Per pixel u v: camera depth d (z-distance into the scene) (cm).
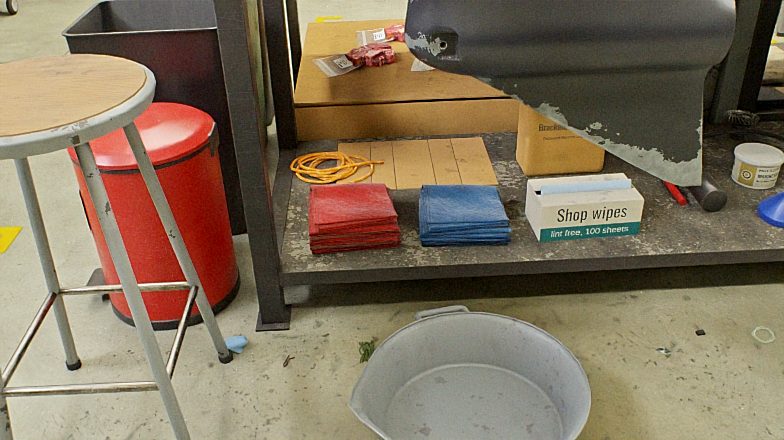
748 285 167.7
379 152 200.0
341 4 387.2
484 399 138.9
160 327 158.8
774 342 150.7
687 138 104.4
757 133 189.1
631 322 157.6
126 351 153.9
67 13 389.3
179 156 141.8
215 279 160.4
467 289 169.4
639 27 89.9
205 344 155.2
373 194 166.0
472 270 154.9
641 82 99.1
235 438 132.7
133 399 141.7
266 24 186.2
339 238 156.6
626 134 103.4
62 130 91.4
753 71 209.5
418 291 169.3
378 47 239.3
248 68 129.3
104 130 95.1
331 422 135.4
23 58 325.5
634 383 141.9
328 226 155.7
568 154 183.6
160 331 159.3
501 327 143.4
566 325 157.4
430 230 156.9
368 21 277.1
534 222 163.0
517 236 162.5
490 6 88.9
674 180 108.1
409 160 195.3
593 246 158.2
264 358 151.0
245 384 144.6
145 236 146.9
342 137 215.0
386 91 214.5
